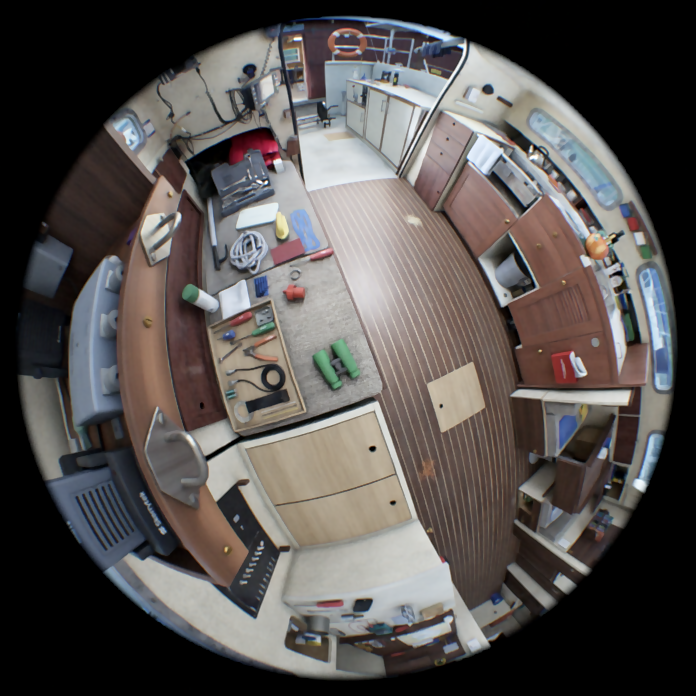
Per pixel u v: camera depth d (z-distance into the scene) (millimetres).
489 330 1254
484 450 1129
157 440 68
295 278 757
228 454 589
